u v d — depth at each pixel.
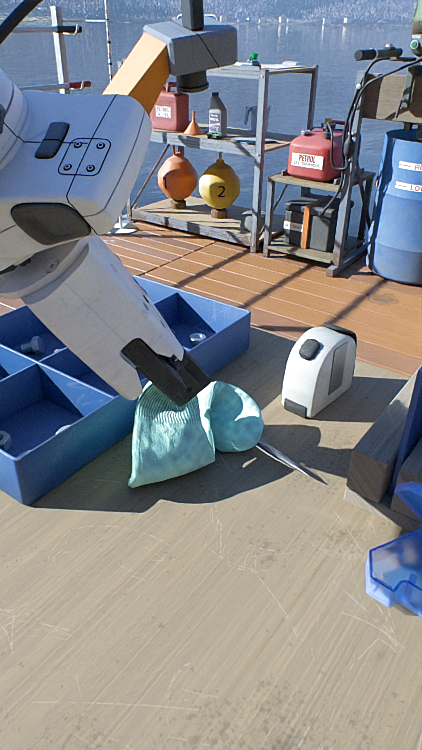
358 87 2.507
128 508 0.414
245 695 0.300
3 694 0.299
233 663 0.315
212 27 0.275
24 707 0.293
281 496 0.427
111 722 0.288
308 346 0.491
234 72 2.844
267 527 0.400
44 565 0.370
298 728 0.286
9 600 0.347
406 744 0.281
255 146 2.947
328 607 0.346
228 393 0.481
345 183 2.731
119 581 0.360
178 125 3.414
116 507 0.415
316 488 0.435
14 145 0.243
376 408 0.526
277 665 0.314
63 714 0.291
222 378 0.567
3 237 0.251
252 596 0.352
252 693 0.301
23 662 0.314
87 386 0.476
